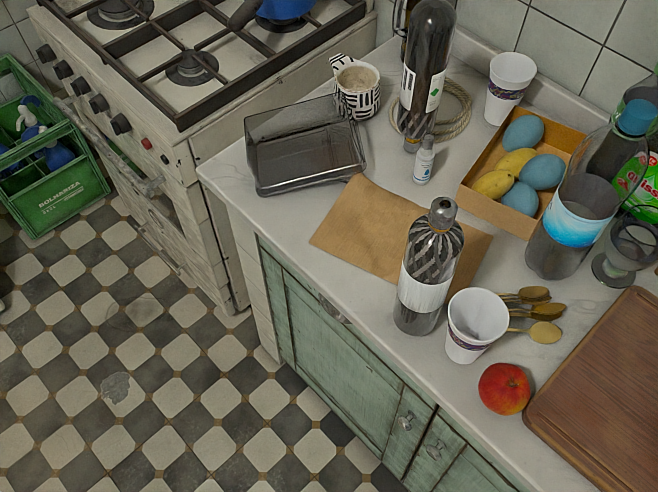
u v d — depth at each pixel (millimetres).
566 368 850
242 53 1284
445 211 652
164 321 1878
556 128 1065
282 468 1637
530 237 995
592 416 814
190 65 1225
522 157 1027
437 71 909
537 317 905
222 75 1247
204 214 1375
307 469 1636
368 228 1005
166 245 1849
